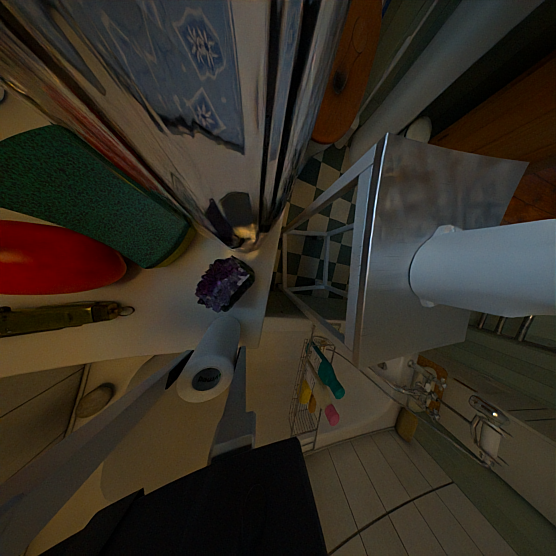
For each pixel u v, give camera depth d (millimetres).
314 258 1095
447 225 253
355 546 484
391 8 684
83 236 106
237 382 83
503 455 744
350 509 531
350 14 483
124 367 347
